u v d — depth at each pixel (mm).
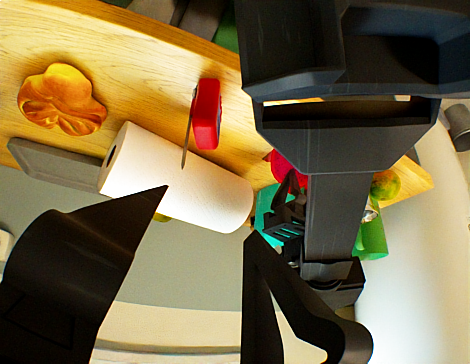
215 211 448
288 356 795
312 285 219
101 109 345
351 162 128
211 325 720
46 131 419
